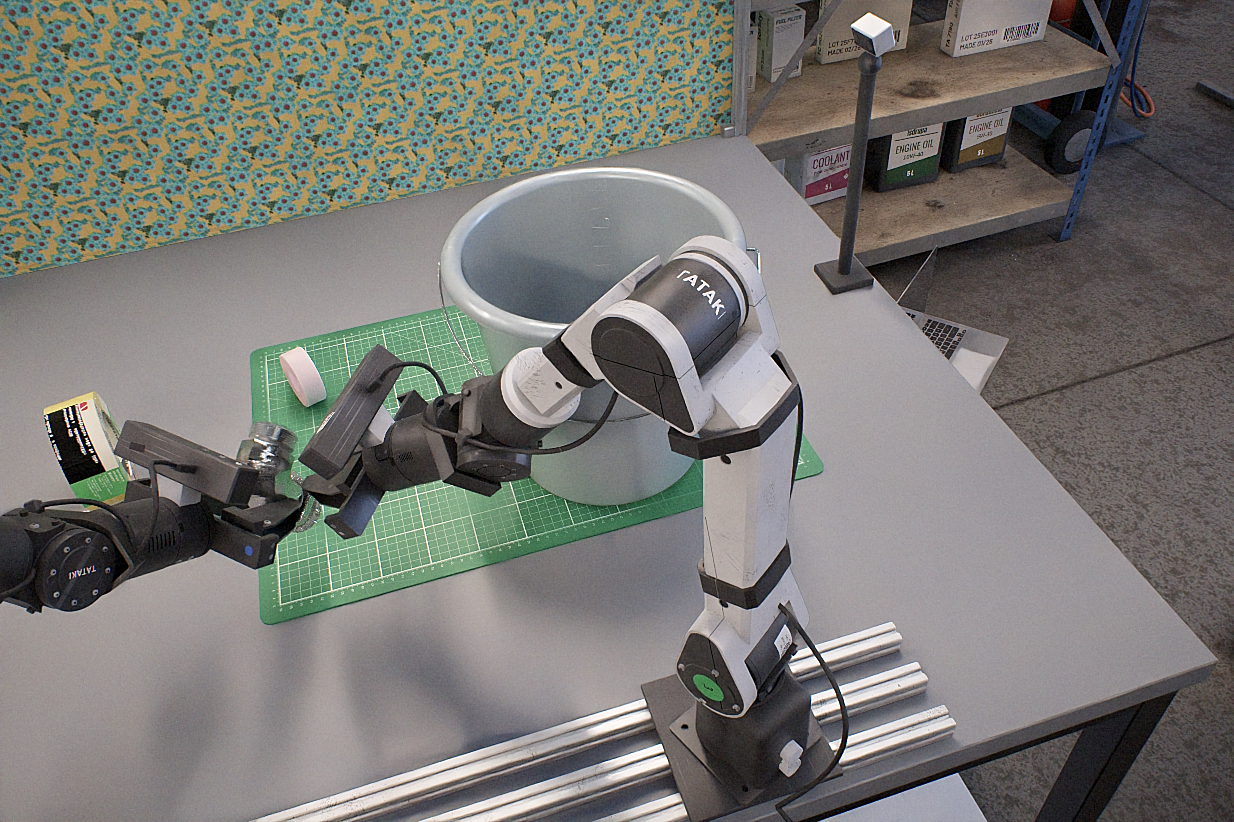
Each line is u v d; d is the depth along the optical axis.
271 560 0.797
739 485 0.568
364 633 0.924
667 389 0.526
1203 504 2.043
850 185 1.204
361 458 0.822
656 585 0.947
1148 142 3.176
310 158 1.444
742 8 1.476
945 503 1.004
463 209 1.492
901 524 0.987
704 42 1.514
